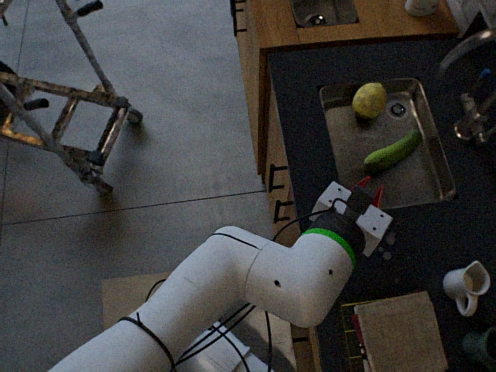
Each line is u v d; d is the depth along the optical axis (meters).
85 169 1.687
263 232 1.800
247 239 0.641
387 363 0.726
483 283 0.725
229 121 1.994
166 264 1.756
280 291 0.579
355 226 0.668
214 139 1.961
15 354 1.620
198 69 2.106
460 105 0.935
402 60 0.982
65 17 1.313
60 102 2.055
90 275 1.741
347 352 0.747
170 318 0.531
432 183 0.921
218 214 1.831
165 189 1.876
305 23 1.143
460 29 1.020
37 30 2.238
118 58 2.145
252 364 0.716
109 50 2.166
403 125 0.975
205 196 1.862
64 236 1.803
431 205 0.849
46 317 1.676
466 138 0.896
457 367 0.734
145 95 2.057
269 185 1.080
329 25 1.023
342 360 0.742
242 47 1.655
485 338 0.677
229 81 2.076
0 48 2.201
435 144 0.919
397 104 0.995
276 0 1.054
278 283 0.584
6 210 1.851
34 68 2.140
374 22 1.025
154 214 1.835
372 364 0.718
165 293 0.561
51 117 2.025
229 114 2.008
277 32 1.015
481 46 0.930
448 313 0.770
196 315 0.554
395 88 0.992
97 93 1.739
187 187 1.878
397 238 0.826
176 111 2.019
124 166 1.920
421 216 0.841
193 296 0.561
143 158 1.933
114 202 1.858
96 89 1.745
